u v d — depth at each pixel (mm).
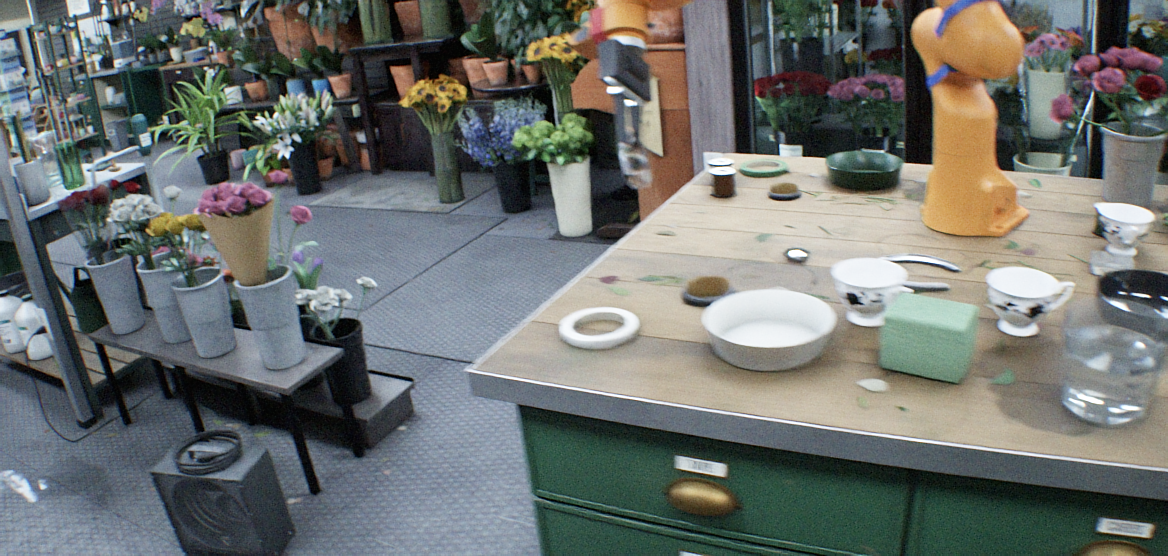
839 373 1024
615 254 1472
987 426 875
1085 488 797
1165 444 783
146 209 2367
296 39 6261
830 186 1710
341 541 2198
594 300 1303
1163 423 817
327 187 5693
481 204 4906
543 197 4902
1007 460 831
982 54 1213
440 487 2402
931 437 873
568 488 1177
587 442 1124
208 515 2205
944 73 1331
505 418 2723
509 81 4859
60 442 2781
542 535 1239
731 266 1372
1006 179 1406
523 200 4666
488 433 2649
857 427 912
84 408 2855
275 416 2860
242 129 6848
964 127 1329
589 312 1236
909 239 1403
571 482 1169
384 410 2632
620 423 1081
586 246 4078
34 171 2614
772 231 1501
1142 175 1405
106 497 2439
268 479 2117
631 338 1174
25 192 2620
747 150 3519
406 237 4487
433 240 4393
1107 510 818
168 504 2087
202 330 2415
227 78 6374
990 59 1211
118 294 2643
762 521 1046
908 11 2918
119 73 8913
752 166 1883
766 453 997
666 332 1179
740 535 1067
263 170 5779
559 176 4085
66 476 2563
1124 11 2531
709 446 1036
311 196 5526
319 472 2518
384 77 5948
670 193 3890
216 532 2150
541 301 3536
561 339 1193
